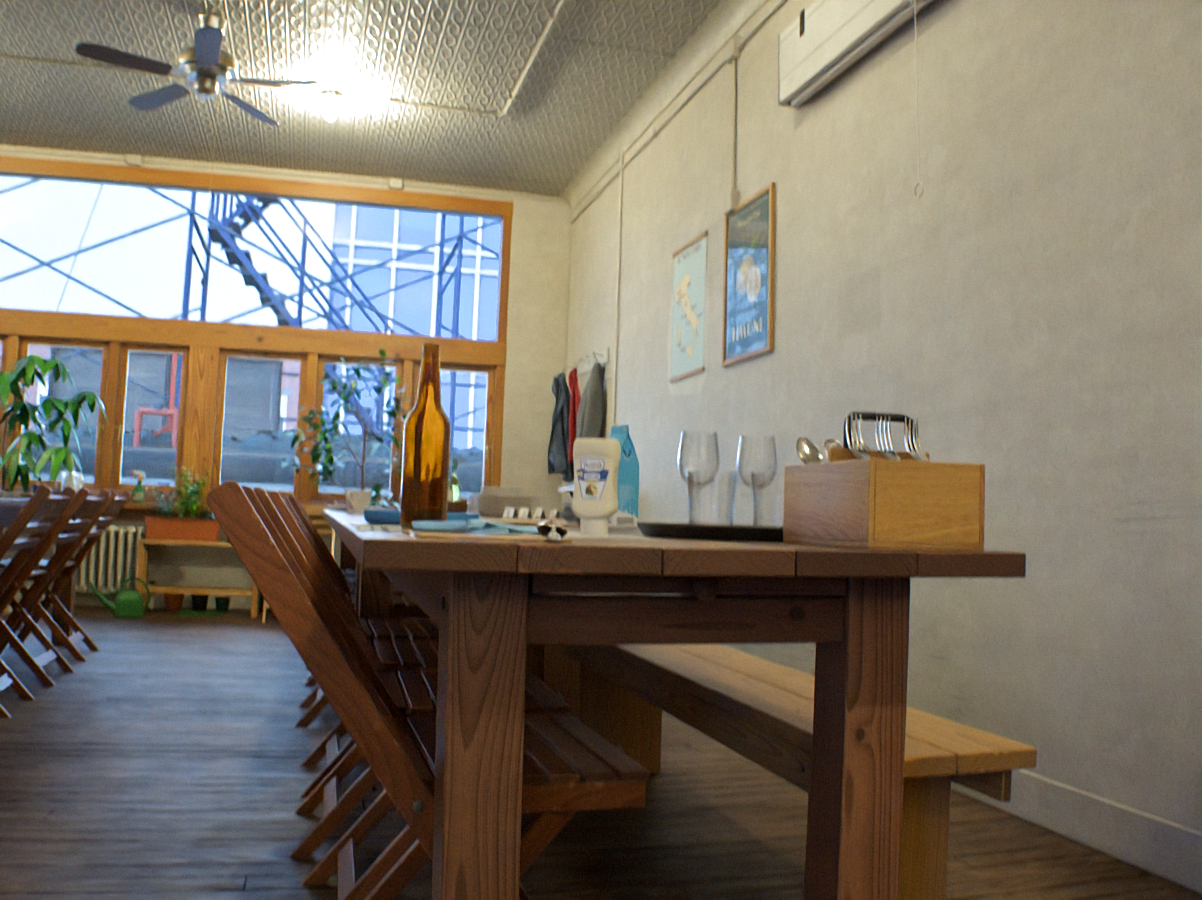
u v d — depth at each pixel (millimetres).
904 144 3485
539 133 6804
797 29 4113
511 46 5490
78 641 4855
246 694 4139
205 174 7457
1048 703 2644
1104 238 2533
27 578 4021
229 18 5171
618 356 6747
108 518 5013
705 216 5330
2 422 6978
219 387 7459
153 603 7064
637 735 3145
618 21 5163
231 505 1245
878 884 1306
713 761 3332
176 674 4506
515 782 1186
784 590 1293
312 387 7597
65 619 4991
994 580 2905
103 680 4238
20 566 3784
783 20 4487
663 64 5664
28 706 3613
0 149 7051
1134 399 2413
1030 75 2833
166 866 2115
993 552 1264
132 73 5858
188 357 7410
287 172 7614
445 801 1163
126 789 2666
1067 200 2673
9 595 3987
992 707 2871
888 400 3524
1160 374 2335
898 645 1333
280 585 1256
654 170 6205
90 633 5650
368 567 1056
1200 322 2223
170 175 7386
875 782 1313
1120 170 2482
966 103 3135
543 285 8130
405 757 1287
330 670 1267
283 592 1256
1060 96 2707
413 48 5533
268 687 4328
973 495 1292
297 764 3063
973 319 3069
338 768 2597
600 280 7281
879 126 3653
